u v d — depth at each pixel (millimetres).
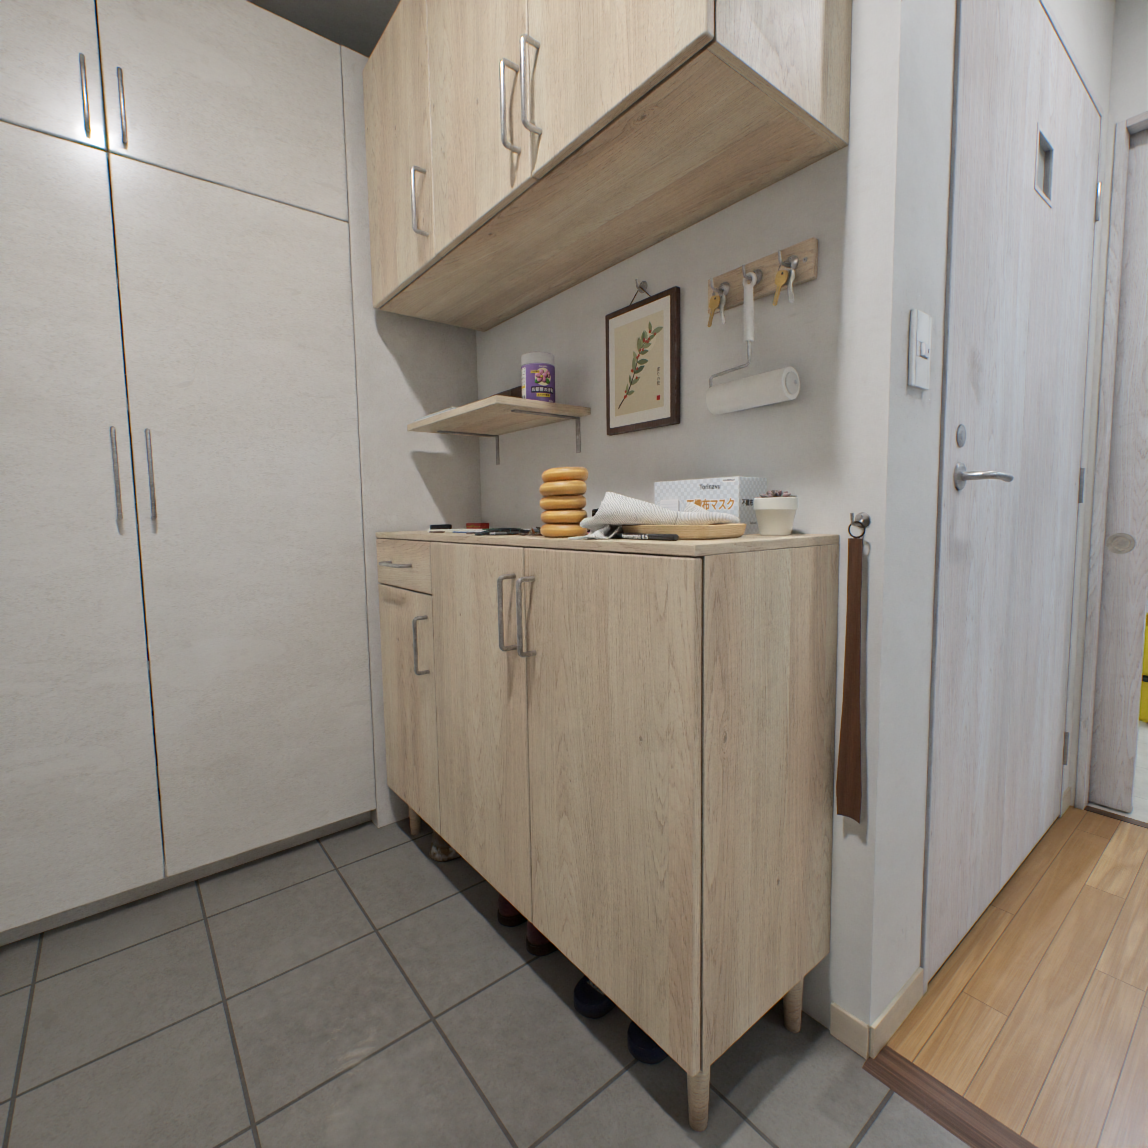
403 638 1530
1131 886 1429
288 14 1674
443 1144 867
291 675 1576
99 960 1242
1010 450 1260
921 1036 1032
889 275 886
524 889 1128
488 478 1863
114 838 1356
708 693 775
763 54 770
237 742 1504
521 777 1110
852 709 956
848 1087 943
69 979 1192
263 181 1468
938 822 1118
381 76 1452
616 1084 954
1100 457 1707
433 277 1401
